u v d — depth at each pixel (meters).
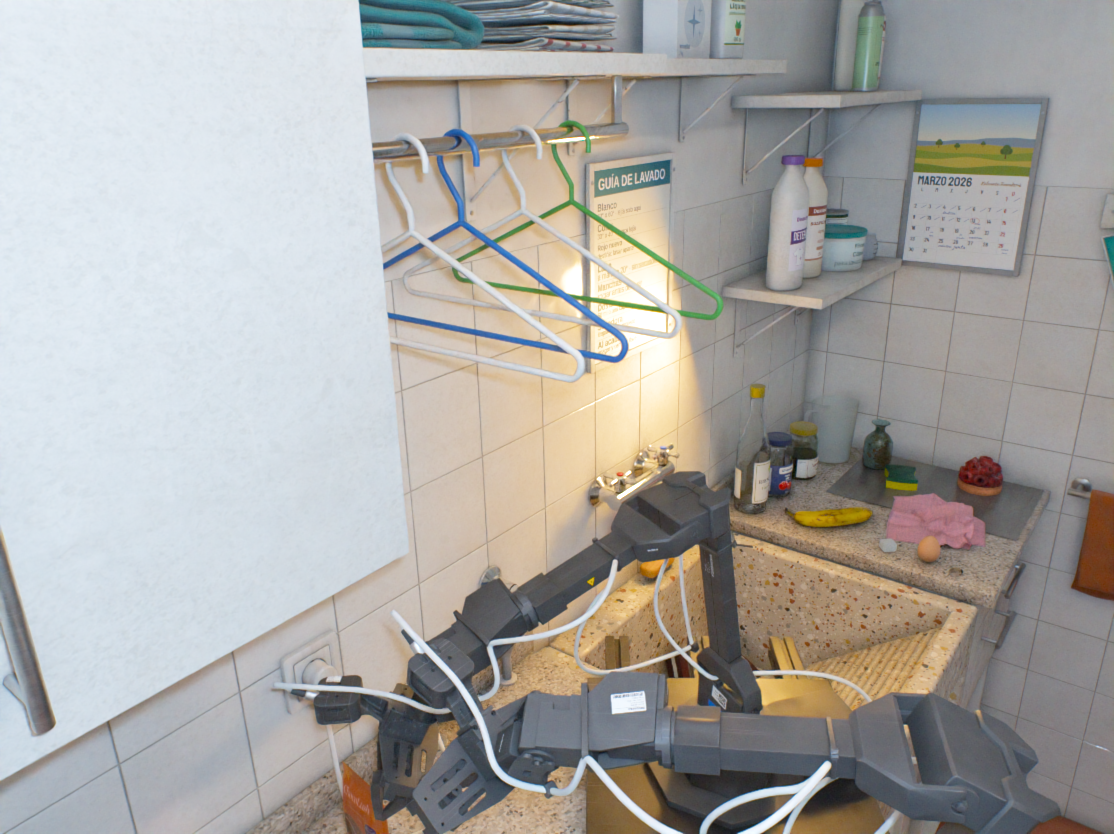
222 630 0.617
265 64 0.555
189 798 1.028
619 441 1.647
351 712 0.905
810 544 1.872
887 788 0.603
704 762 0.649
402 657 1.279
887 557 1.802
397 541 0.741
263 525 0.627
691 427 1.876
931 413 2.189
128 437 0.533
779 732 0.654
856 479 2.146
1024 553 2.152
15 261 0.464
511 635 0.936
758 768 0.644
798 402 2.355
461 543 1.334
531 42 0.935
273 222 0.583
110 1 0.475
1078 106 1.814
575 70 0.911
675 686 1.361
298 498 0.647
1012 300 1.999
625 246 1.518
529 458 1.430
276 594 0.649
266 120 0.563
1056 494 2.065
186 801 1.025
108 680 0.556
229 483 0.597
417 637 0.770
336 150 0.611
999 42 1.866
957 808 0.584
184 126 0.521
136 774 0.965
